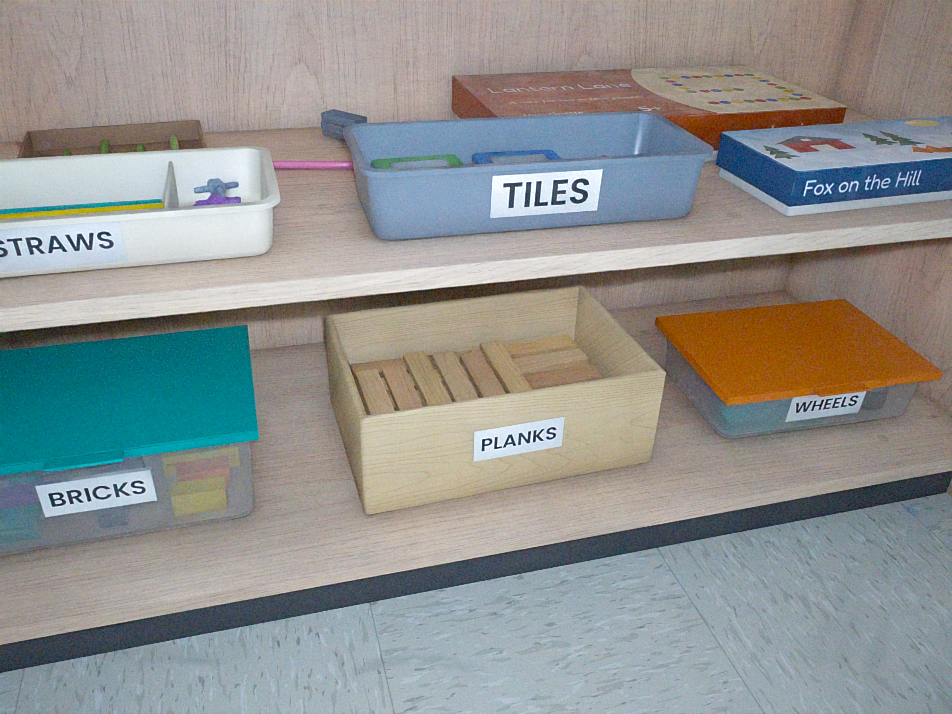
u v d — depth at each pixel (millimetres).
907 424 928
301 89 888
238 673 729
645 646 766
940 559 872
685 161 669
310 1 847
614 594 819
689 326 969
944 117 848
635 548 866
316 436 881
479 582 828
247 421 719
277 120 898
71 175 665
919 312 971
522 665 744
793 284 1192
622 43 958
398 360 908
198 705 701
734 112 815
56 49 808
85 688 713
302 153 829
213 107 873
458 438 764
